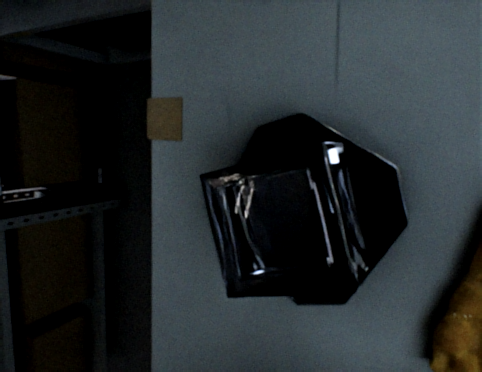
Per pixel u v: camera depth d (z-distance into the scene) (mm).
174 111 201
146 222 1407
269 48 168
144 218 1410
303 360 178
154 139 212
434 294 143
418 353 149
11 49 1057
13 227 1078
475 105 129
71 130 1281
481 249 128
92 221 1379
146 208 1398
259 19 168
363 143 151
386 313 154
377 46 144
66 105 1256
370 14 143
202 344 211
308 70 159
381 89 145
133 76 1350
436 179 138
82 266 1374
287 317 180
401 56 140
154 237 221
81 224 1353
